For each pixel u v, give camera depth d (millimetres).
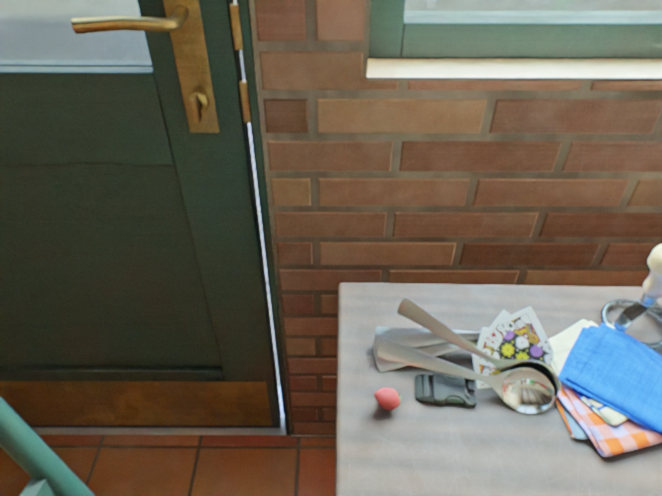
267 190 824
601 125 745
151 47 686
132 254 947
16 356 1150
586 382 547
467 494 479
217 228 890
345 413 541
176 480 1239
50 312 1053
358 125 746
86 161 802
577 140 764
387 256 914
